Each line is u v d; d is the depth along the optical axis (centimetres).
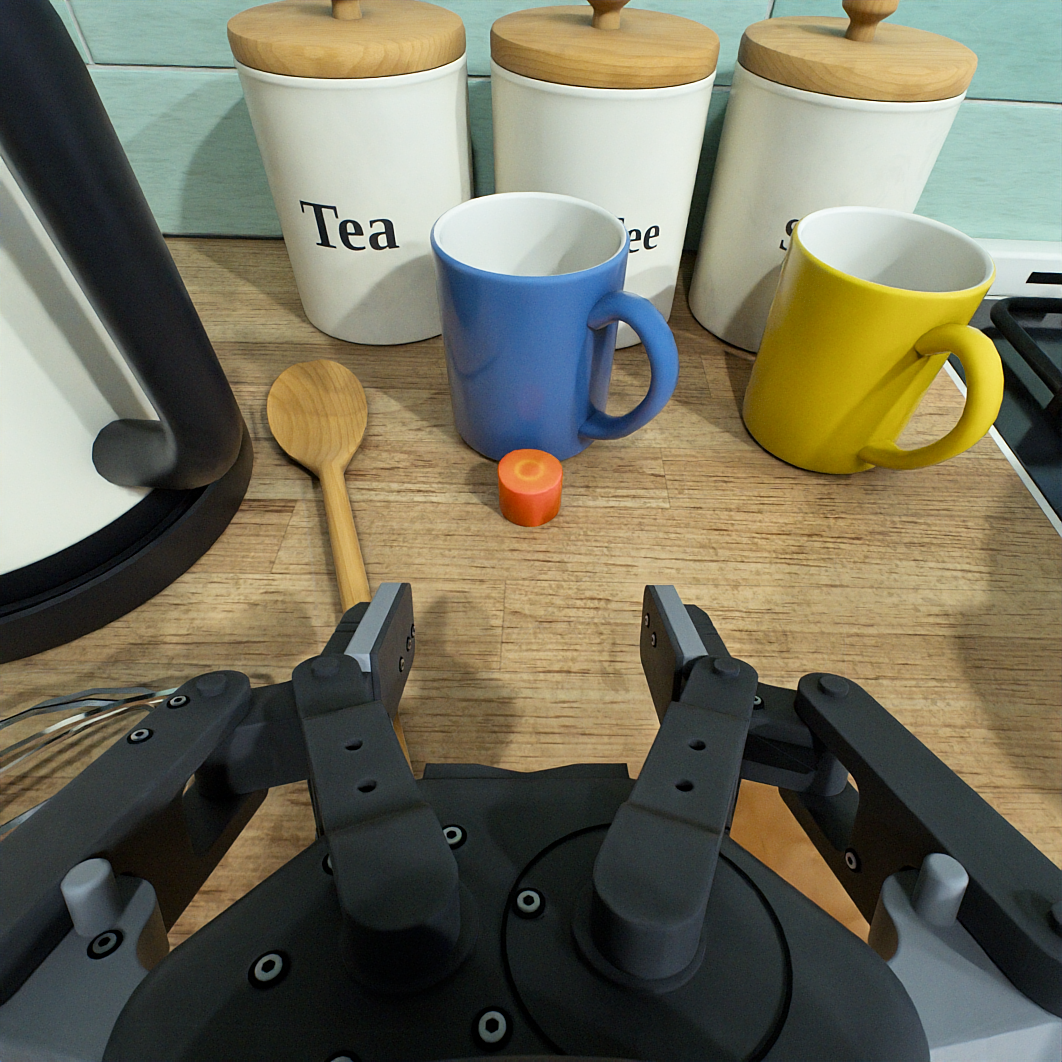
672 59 26.5
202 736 9.8
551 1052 5.8
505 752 21.1
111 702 17.3
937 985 7.1
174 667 22.7
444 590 25.4
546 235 29.1
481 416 28.4
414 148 29.4
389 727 9.3
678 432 32.3
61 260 19.5
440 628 24.2
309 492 28.7
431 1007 6.2
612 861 6.8
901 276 29.4
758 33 29.5
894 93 26.7
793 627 24.8
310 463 28.7
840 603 25.6
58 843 7.8
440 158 30.7
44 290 19.0
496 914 7.1
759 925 7.1
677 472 30.3
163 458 19.7
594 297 24.2
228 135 39.8
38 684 22.1
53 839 7.8
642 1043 5.9
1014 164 40.8
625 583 25.9
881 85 26.5
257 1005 6.1
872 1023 6.1
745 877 7.7
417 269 33.6
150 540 24.5
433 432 31.7
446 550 26.7
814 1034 6.0
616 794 9.0
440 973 6.4
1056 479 32.3
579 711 22.2
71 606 22.2
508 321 24.1
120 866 8.2
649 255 33.0
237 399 32.9
